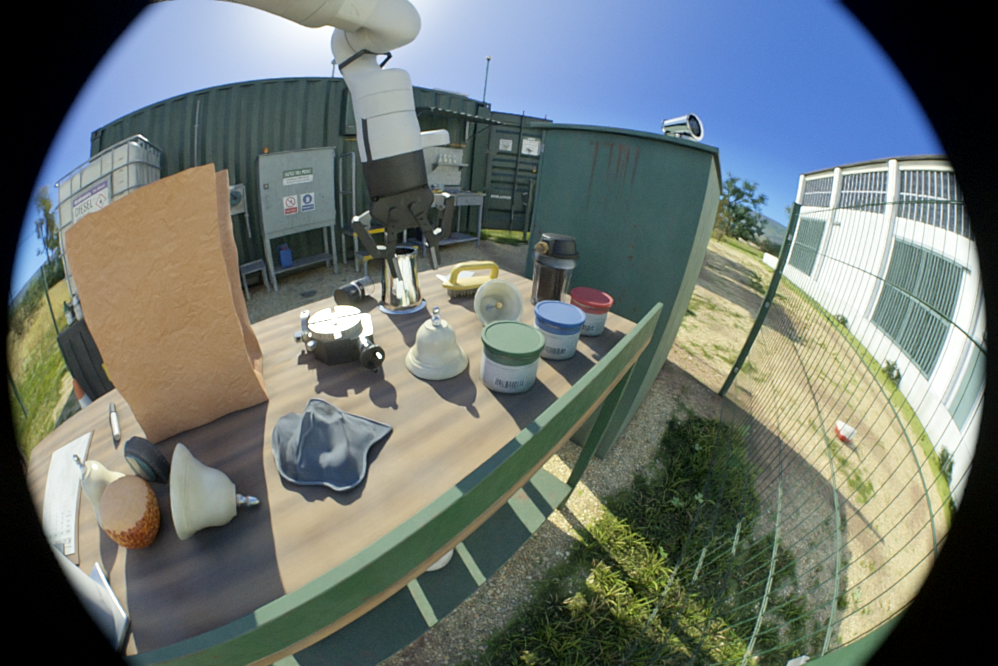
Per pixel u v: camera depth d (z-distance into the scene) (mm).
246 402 350
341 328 455
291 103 2097
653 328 676
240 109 1674
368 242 336
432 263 396
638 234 919
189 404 275
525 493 1008
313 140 2571
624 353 482
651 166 787
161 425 242
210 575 141
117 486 111
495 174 4910
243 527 207
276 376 425
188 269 219
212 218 220
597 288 1109
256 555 187
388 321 619
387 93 220
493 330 464
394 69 208
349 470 293
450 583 697
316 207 2684
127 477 132
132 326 175
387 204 319
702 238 1079
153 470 179
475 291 799
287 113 2139
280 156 2083
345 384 437
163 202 159
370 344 461
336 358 469
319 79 2124
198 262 227
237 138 1850
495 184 5034
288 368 448
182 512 138
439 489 309
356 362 488
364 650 459
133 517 103
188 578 122
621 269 1013
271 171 2095
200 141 1516
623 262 998
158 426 237
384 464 326
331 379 442
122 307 154
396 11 149
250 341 418
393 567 192
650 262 928
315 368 459
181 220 189
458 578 714
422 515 206
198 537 169
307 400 394
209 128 1503
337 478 285
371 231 3273
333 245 3105
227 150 1828
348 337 464
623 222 939
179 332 237
